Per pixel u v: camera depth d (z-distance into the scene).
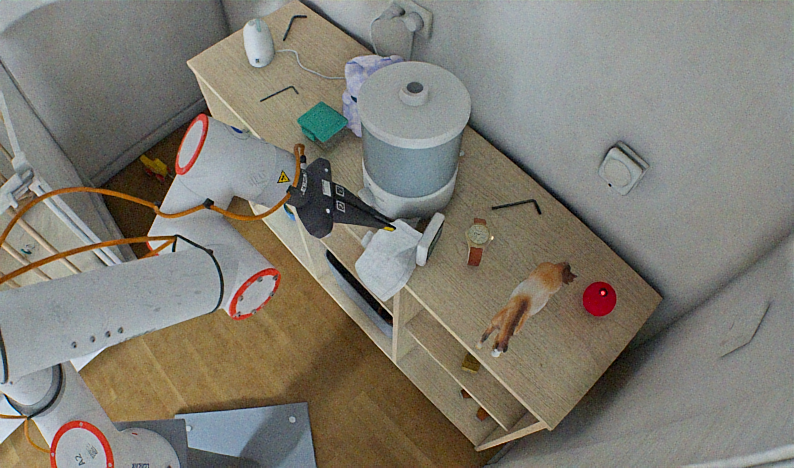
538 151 0.924
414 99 0.709
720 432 0.325
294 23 1.159
